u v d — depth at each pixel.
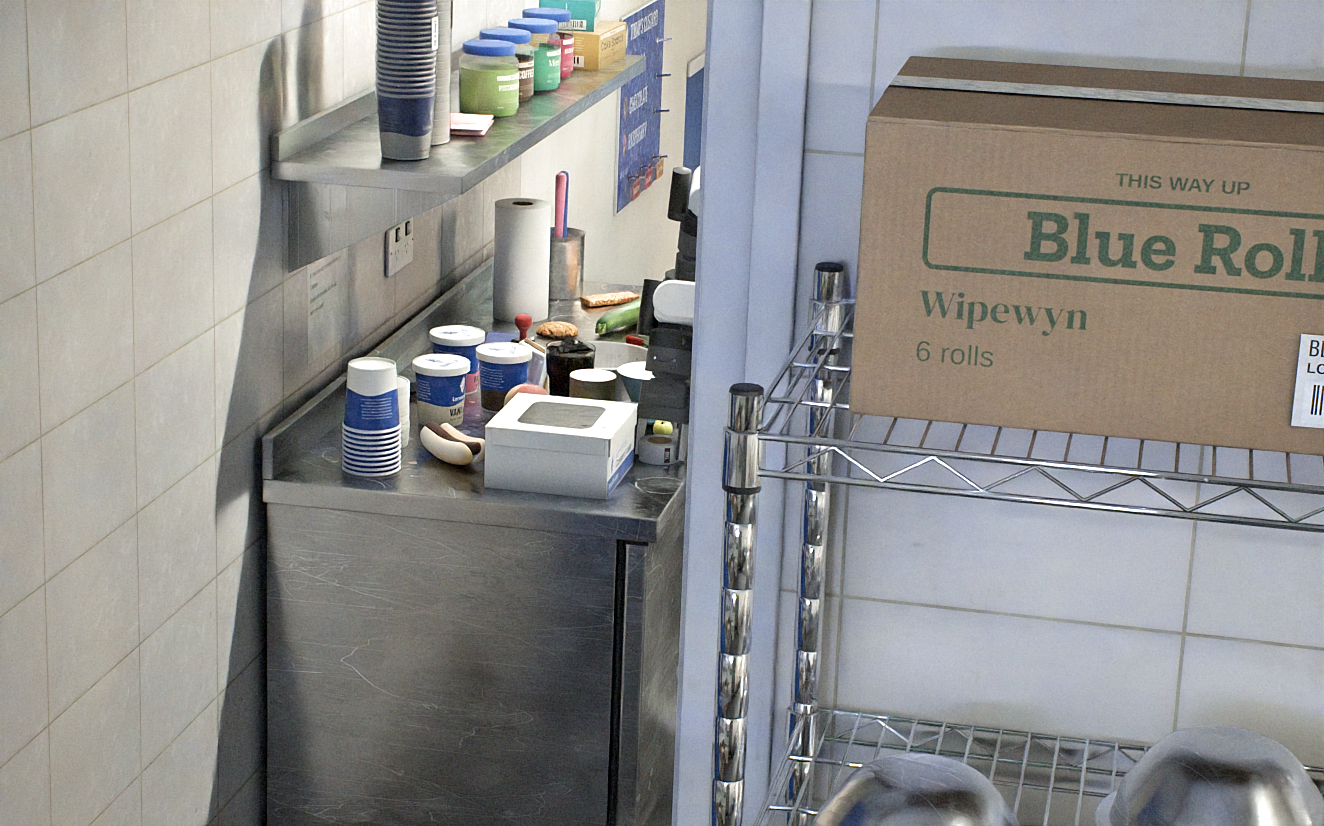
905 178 1.826
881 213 1.836
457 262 5.206
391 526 4.145
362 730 4.254
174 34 3.661
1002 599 2.294
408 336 4.807
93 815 3.644
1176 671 2.279
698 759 2.394
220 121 3.864
